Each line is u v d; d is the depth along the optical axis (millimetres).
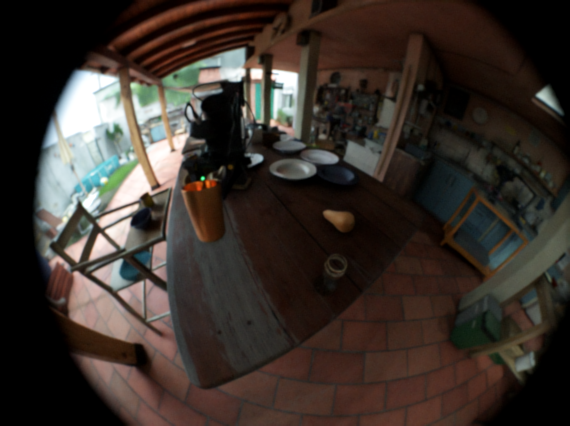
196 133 189
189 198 198
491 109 826
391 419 322
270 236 441
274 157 907
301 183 686
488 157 1142
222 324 241
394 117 1288
